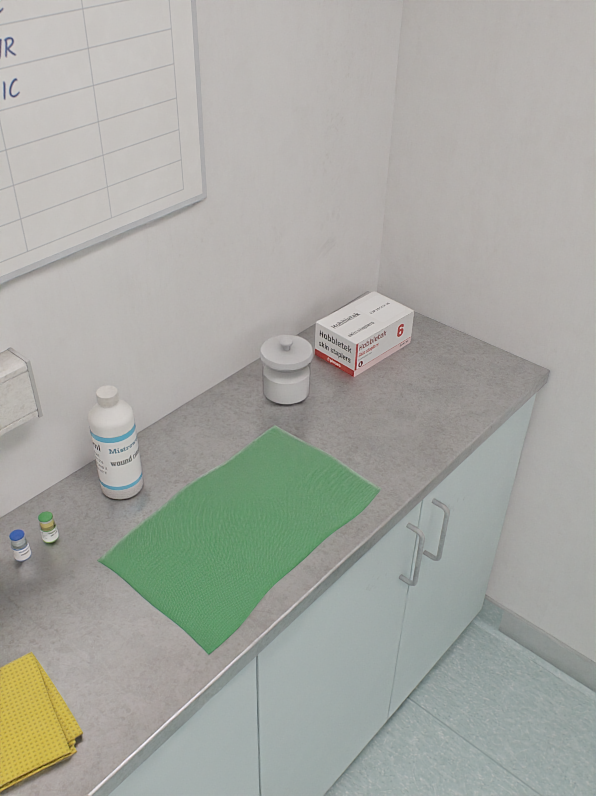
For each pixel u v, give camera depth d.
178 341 1.431
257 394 1.544
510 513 1.947
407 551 1.460
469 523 1.687
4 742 0.971
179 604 1.149
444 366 1.627
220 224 1.386
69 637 1.104
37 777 0.949
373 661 1.583
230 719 1.175
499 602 2.127
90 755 0.972
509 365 1.634
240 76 1.275
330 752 1.621
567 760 1.901
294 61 1.355
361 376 1.595
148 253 1.285
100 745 0.982
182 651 1.089
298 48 1.349
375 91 1.564
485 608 2.172
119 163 1.150
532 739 1.941
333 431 1.460
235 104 1.293
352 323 1.602
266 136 1.380
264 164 1.407
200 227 1.351
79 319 1.233
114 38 1.058
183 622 1.125
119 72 1.086
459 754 1.908
